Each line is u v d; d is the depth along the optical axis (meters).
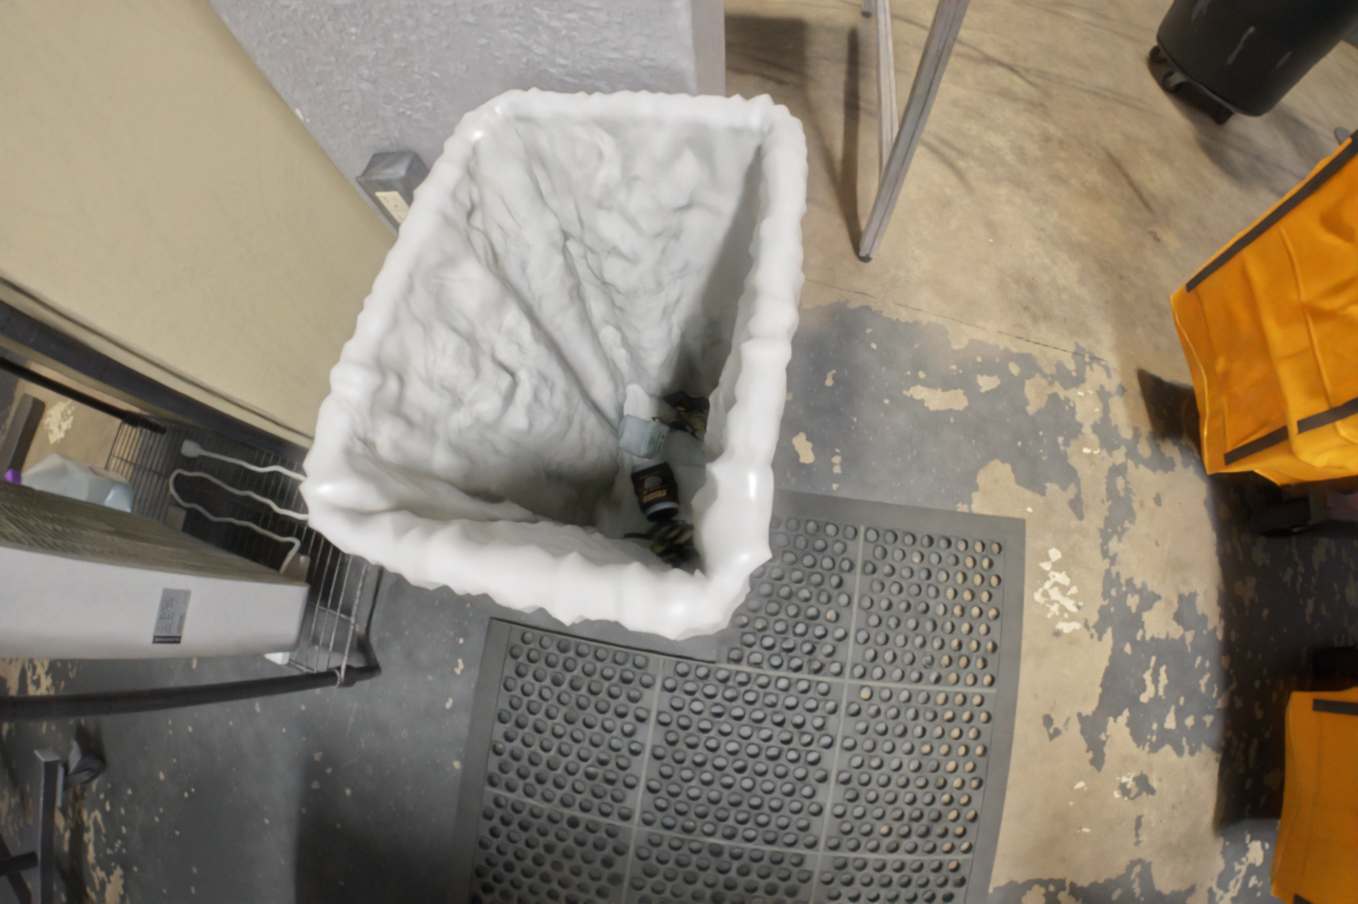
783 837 0.672
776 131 0.364
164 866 0.604
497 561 0.263
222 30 0.340
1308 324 0.490
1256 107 1.055
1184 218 1.075
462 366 0.405
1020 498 0.853
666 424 0.897
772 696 0.762
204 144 0.366
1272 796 0.606
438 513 0.377
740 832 0.680
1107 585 0.790
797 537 0.835
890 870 0.645
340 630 0.804
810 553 0.825
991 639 0.763
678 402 0.913
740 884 0.649
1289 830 0.456
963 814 0.669
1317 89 1.392
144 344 0.348
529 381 0.513
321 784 0.703
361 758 0.725
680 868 0.658
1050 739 0.707
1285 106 1.309
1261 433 0.564
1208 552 0.793
